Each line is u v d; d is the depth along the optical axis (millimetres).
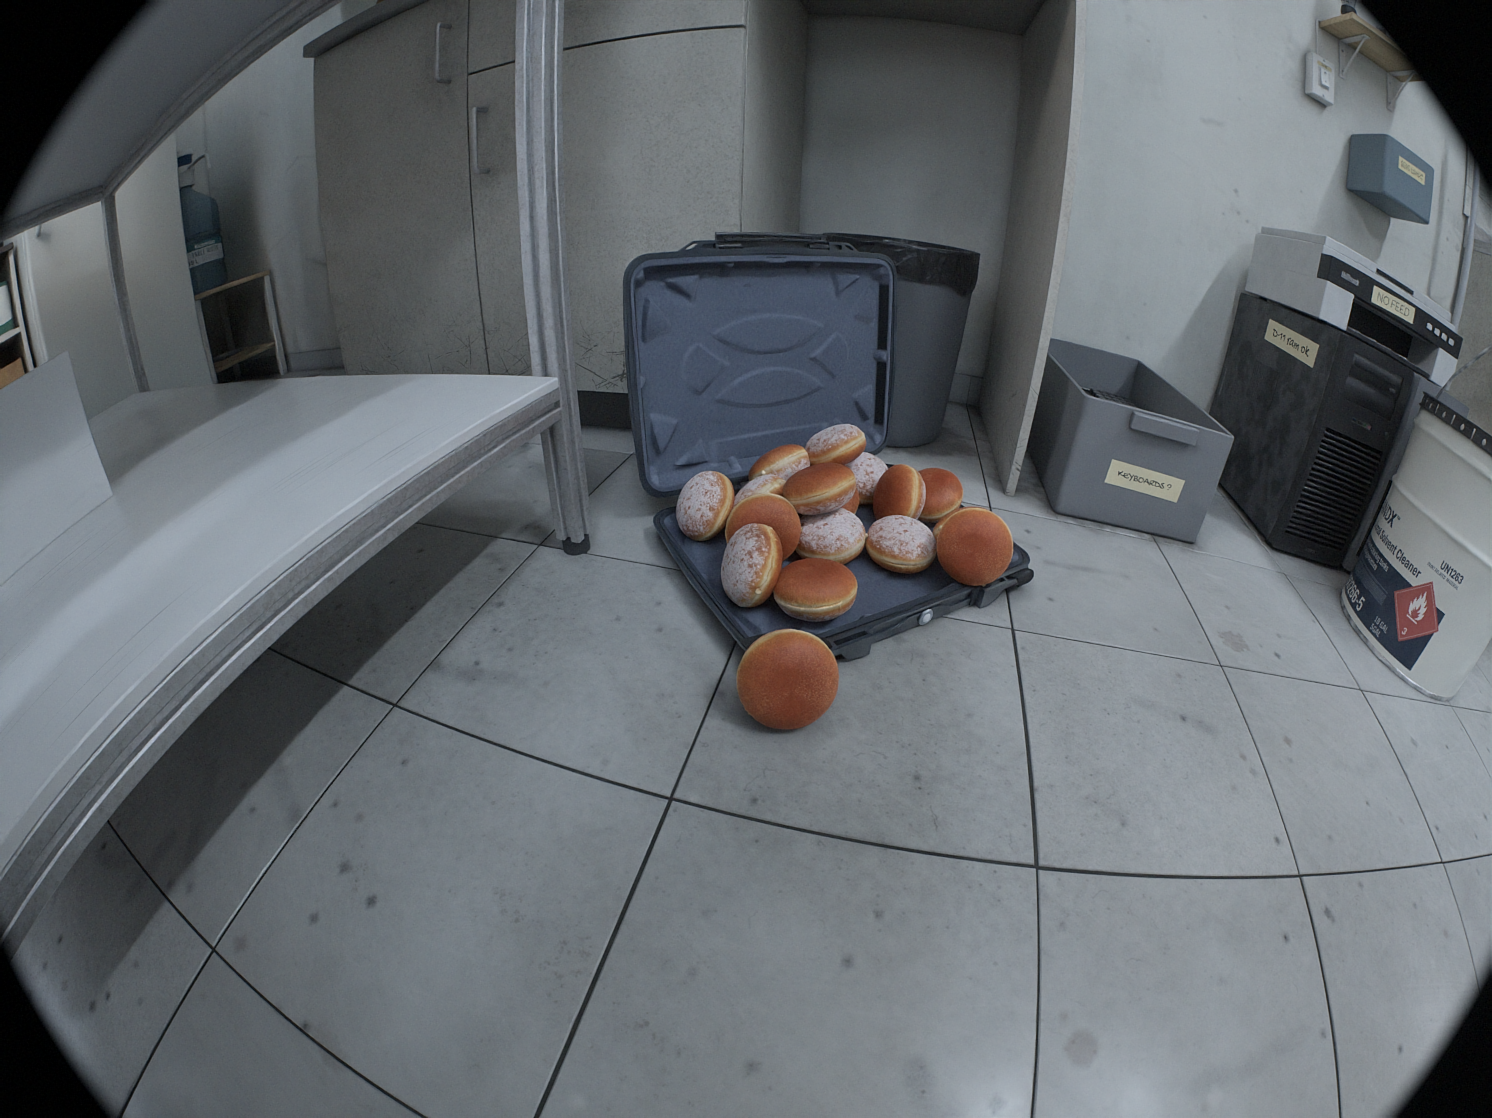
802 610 577
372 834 384
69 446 315
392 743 461
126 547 303
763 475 722
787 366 787
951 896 374
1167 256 948
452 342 966
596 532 763
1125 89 768
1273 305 778
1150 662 578
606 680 546
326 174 794
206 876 310
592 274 840
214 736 428
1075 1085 246
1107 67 753
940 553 638
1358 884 304
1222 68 641
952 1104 250
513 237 826
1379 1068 155
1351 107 523
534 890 368
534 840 402
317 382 646
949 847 409
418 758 452
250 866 331
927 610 611
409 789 425
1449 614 433
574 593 654
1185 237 908
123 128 385
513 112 695
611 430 1059
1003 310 1042
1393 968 221
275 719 462
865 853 407
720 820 429
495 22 599
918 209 1069
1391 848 320
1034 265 787
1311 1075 186
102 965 199
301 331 1622
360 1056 240
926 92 911
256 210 1355
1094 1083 244
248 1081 193
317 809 391
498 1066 260
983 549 607
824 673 477
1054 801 438
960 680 559
